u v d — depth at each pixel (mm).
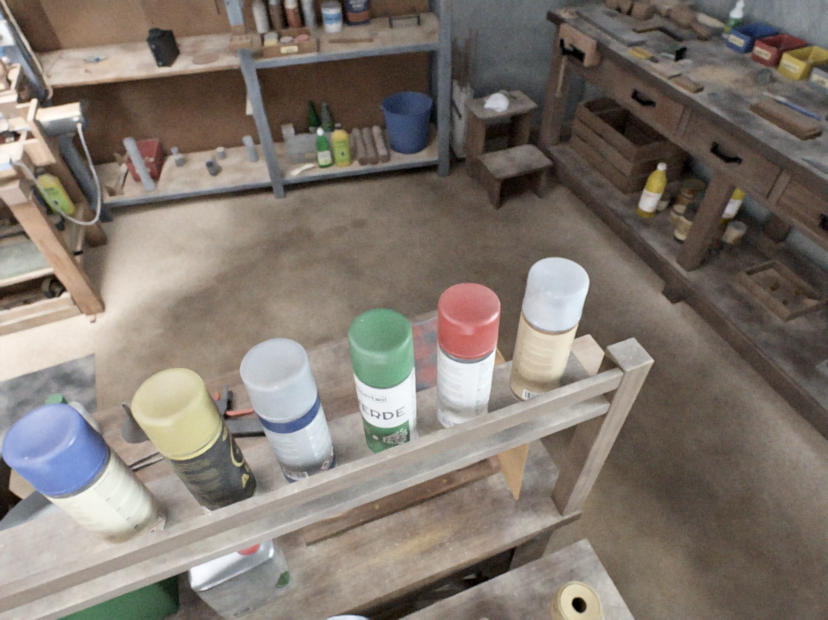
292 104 3126
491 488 981
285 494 541
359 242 2792
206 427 482
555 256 2674
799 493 1820
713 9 2420
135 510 534
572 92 3442
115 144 3097
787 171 1659
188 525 522
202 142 3187
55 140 2121
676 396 2097
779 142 1700
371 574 886
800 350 1983
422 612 872
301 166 3029
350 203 3028
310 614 848
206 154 3206
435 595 1143
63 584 504
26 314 2379
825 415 1820
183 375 481
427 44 2614
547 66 3284
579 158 2911
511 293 2508
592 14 2445
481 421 592
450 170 3227
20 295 2584
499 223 2866
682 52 2096
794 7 2089
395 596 891
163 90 2935
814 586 1622
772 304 2105
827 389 1865
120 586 547
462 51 3121
